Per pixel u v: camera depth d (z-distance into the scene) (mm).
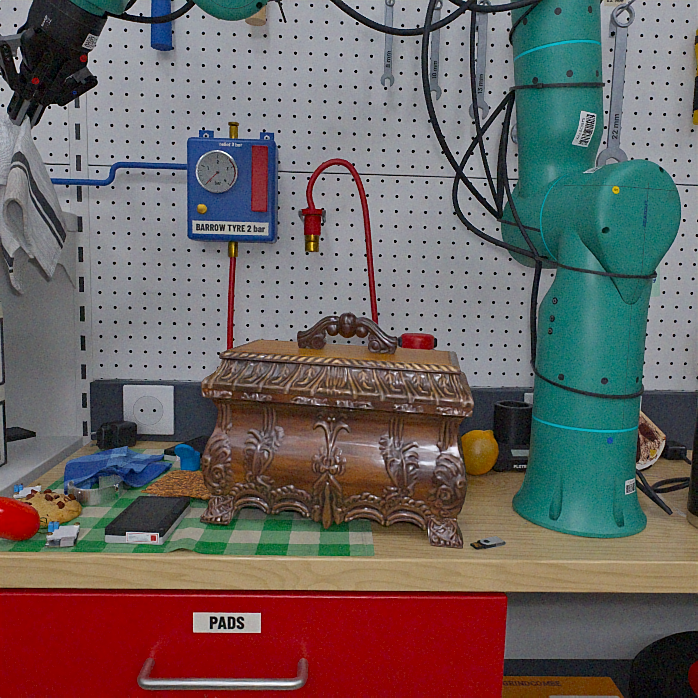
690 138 1054
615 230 663
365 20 662
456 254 1064
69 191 1029
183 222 1041
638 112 1046
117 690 650
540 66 734
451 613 652
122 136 1022
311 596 645
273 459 689
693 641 1069
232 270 1014
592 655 1162
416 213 1053
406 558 644
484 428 1071
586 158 764
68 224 999
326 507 690
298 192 1042
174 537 675
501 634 657
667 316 1089
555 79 729
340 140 1034
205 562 634
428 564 643
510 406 1017
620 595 1150
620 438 714
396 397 659
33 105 781
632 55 1034
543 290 1076
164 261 1048
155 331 1062
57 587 632
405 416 670
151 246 1044
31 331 1055
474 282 1070
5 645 640
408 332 1077
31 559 628
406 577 644
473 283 1070
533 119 752
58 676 646
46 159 1022
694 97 1022
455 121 1037
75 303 1050
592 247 685
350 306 1068
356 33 1015
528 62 745
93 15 713
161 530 656
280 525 715
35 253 789
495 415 989
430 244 1060
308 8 1008
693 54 1037
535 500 752
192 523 710
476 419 1069
